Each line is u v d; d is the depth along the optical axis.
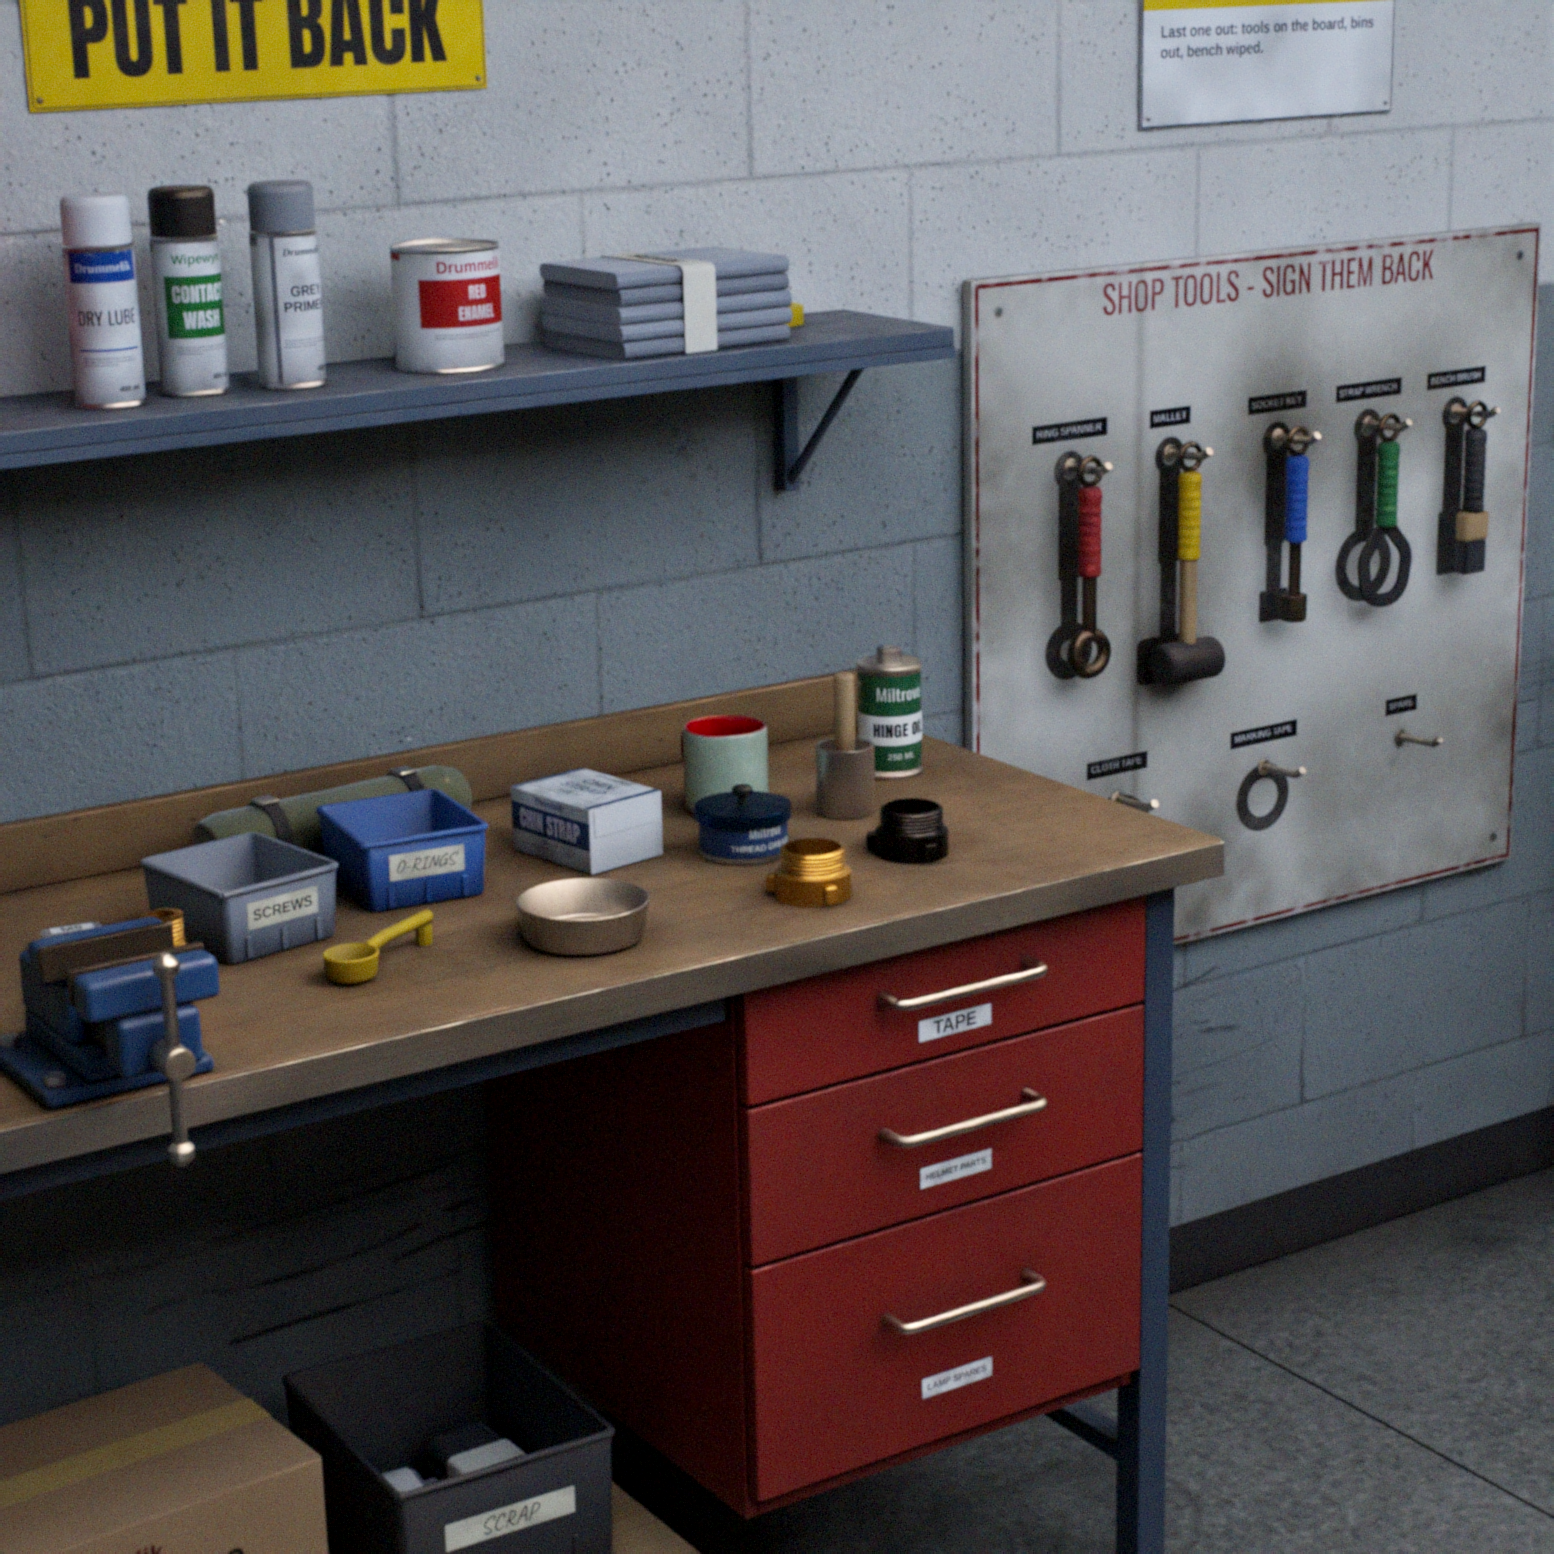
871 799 3.222
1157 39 3.616
